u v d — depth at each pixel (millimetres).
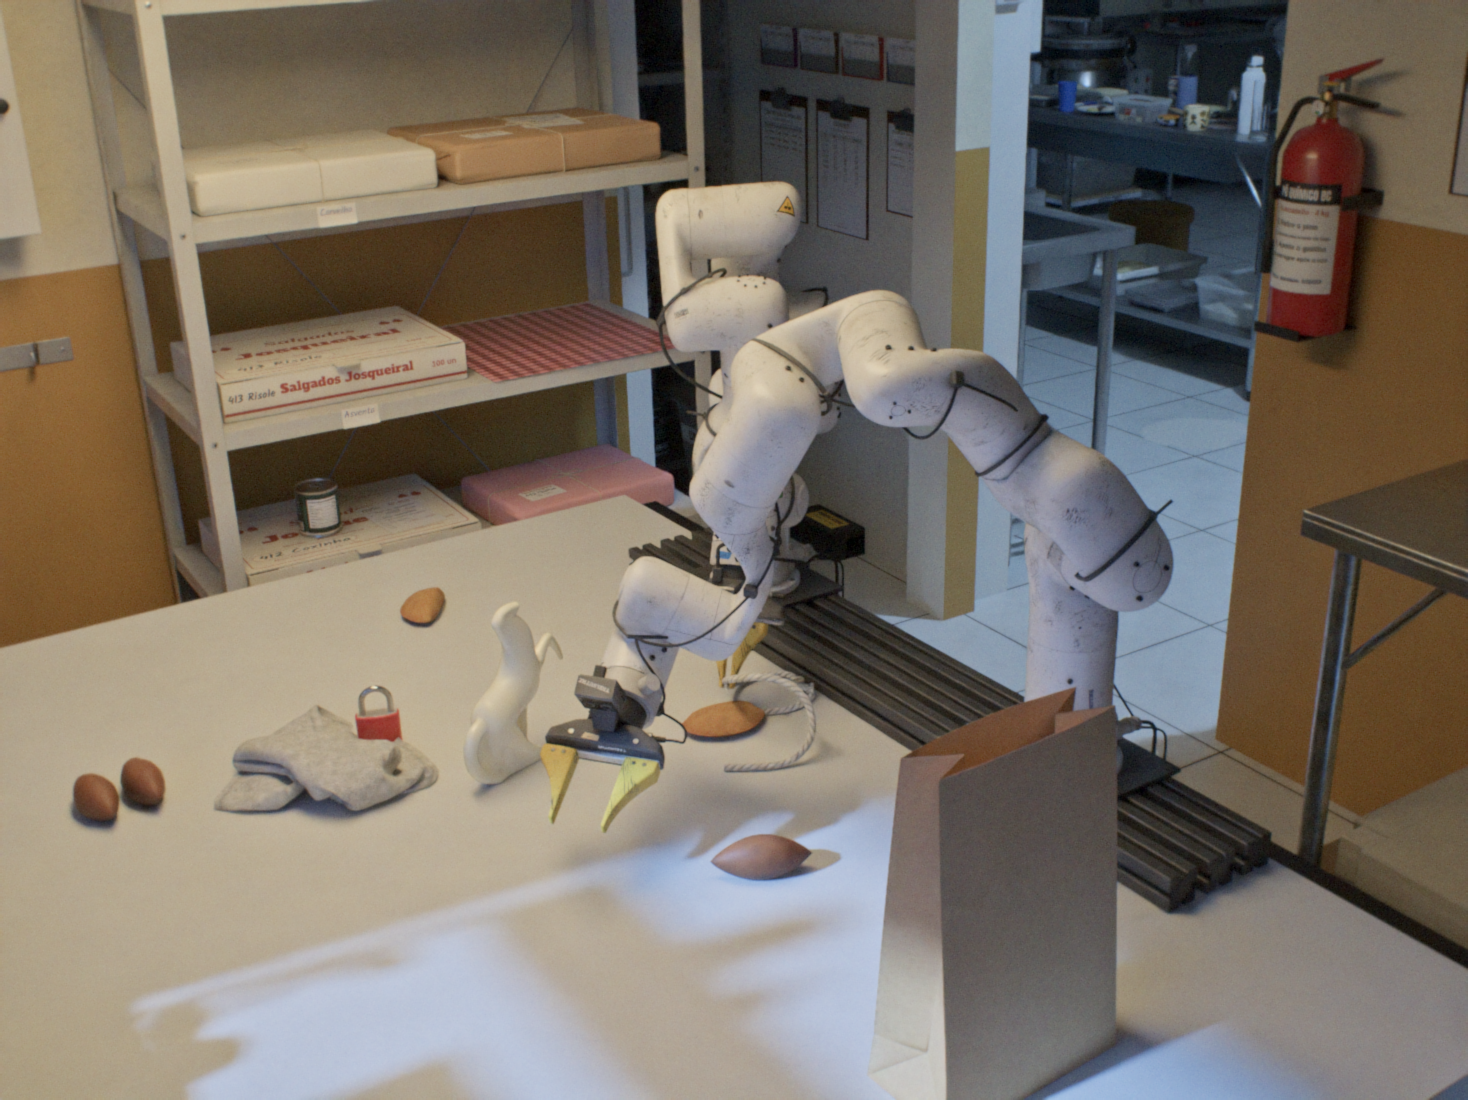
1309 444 3079
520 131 2700
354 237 2942
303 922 1641
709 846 1753
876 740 1957
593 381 3267
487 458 3231
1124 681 3731
